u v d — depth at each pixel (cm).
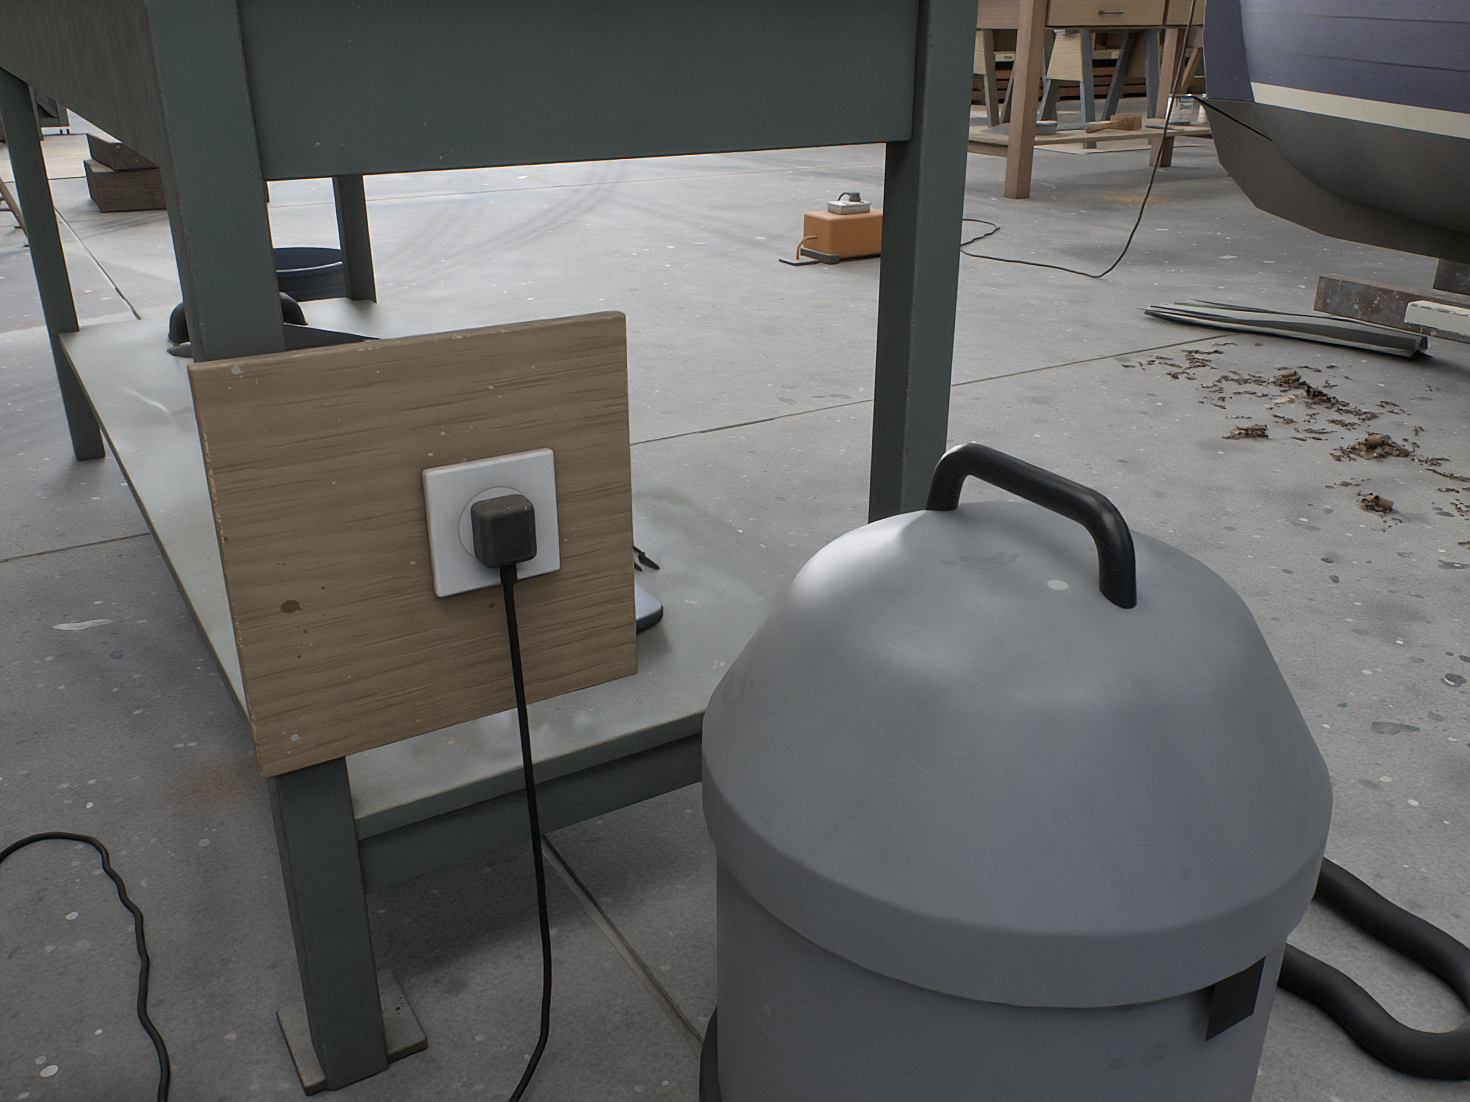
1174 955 57.7
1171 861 57.3
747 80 81.7
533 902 110.3
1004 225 448.5
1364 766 130.5
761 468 213.4
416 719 82.1
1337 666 150.2
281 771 78.3
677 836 119.1
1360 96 258.0
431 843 89.2
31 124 195.3
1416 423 237.7
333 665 77.7
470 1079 92.1
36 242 201.0
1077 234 431.5
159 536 128.8
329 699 78.3
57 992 100.1
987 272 369.9
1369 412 243.3
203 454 70.0
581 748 92.6
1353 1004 95.5
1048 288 349.4
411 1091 91.1
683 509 136.1
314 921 85.1
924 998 60.4
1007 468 66.4
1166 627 61.4
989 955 57.3
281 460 71.7
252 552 72.6
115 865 114.8
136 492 140.6
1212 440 228.0
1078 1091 61.2
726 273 367.1
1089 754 57.4
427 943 105.4
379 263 379.2
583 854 116.5
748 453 220.5
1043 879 56.7
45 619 160.4
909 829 58.4
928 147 89.8
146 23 62.6
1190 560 69.6
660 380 262.9
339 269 245.1
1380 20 237.2
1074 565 64.6
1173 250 404.1
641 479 144.6
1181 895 57.2
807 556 179.5
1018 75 493.8
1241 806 59.2
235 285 68.7
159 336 205.4
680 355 281.5
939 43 87.3
